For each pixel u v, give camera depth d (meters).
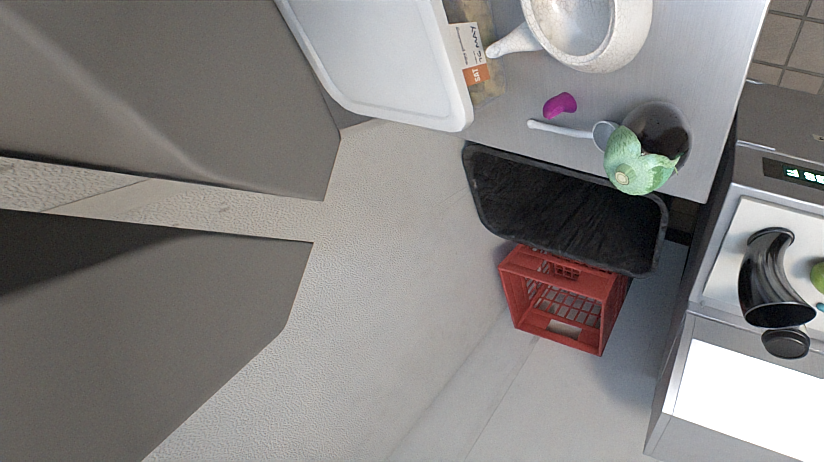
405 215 0.625
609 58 0.291
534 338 1.060
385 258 0.607
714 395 0.520
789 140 0.594
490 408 0.878
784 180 0.450
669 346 0.765
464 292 0.875
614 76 0.369
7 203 0.257
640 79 0.363
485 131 0.468
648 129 0.283
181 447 0.399
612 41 0.273
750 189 0.422
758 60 1.085
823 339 0.568
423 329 0.759
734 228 0.451
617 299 1.027
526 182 0.953
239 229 0.396
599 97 0.389
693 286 0.573
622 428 0.891
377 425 0.701
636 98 0.378
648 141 0.274
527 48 0.321
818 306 0.492
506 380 0.942
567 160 0.461
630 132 0.275
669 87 0.360
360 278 0.569
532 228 0.867
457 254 0.804
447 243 0.759
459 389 0.905
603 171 0.456
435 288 0.761
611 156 0.272
